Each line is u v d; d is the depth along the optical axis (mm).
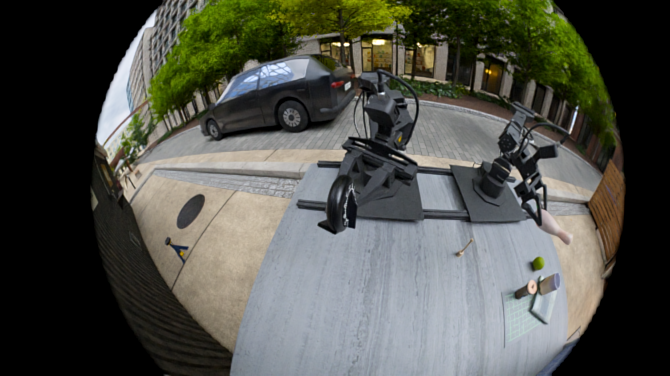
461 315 338
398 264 498
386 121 247
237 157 2522
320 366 262
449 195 705
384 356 286
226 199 1738
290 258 521
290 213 670
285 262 509
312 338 328
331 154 2318
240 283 1007
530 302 267
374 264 504
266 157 2400
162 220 1390
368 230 601
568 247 764
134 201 1736
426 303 391
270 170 1923
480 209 586
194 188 1953
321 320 372
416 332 329
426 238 559
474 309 340
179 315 441
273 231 1411
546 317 165
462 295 386
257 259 1191
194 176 2229
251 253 1228
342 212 215
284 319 363
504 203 593
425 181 782
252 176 2050
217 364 269
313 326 356
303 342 315
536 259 352
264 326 334
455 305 368
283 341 308
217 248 1222
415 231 585
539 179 230
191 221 1439
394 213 607
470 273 435
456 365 217
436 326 332
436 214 597
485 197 620
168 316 293
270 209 1611
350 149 314
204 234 1325
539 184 231
